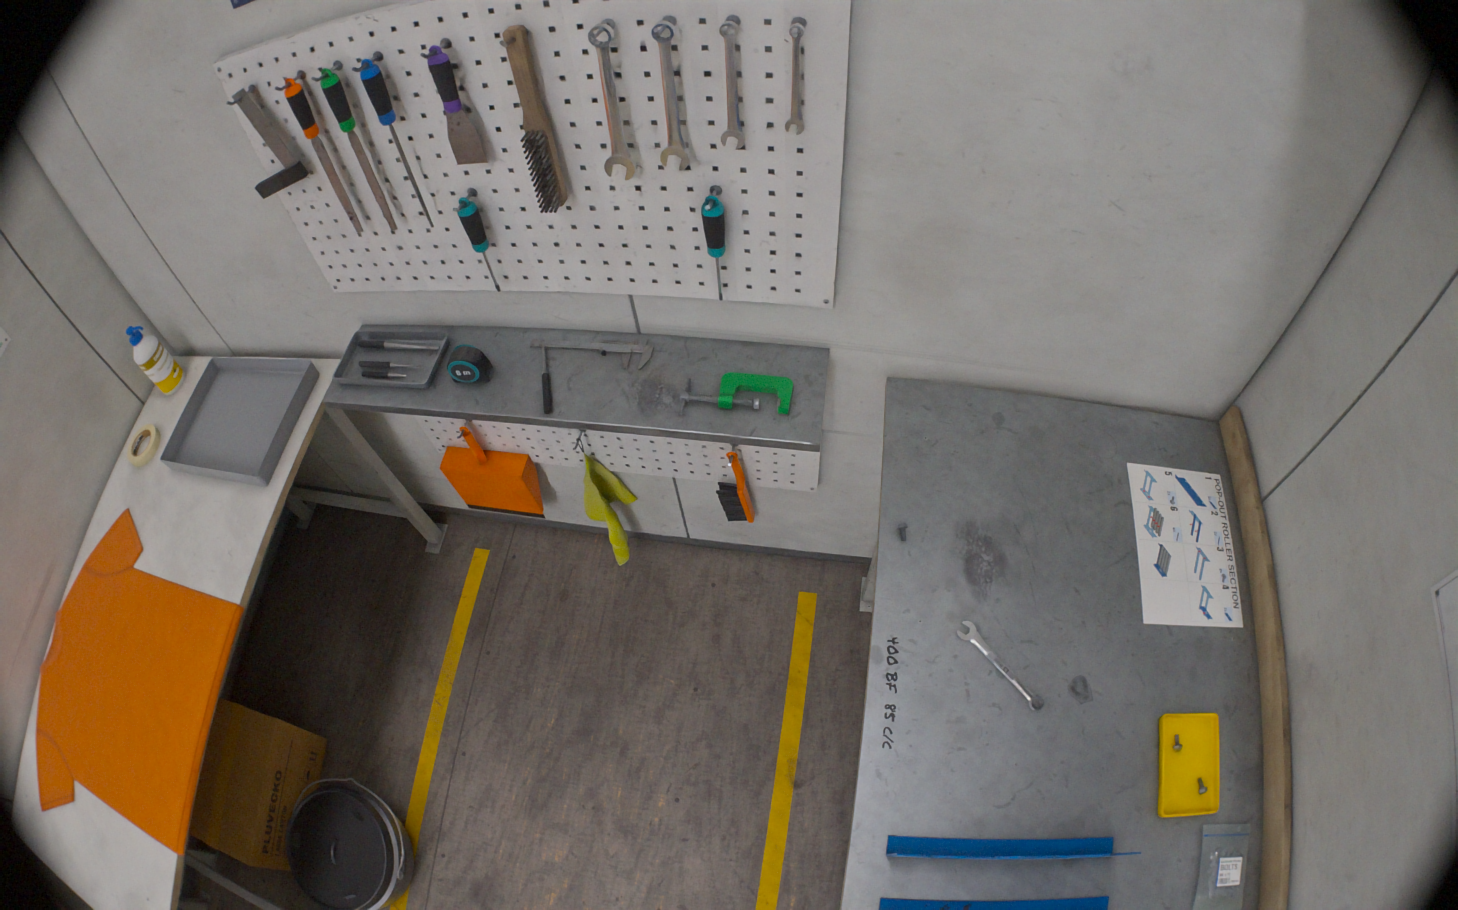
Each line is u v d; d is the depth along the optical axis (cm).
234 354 150.2
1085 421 118.7
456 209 94.6
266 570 202.5
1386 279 66.9
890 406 121.7
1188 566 103.6
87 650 106.8
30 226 91.3
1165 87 67.7
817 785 169.7
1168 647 97.1
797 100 76.3
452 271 114.9
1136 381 116.1
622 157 86.4
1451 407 54.3
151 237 111.7
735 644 189.8
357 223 101.4
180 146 90.4
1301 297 88.7
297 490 197.8
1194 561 103.9
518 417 119.3
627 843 163.5
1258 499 102.3
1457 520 52.4
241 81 77.8
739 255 105.0
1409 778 52.3
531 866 160.2
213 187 100.0
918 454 116.7
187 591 114.3
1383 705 61.6
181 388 143.3
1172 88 67.4
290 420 131.9
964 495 112.5
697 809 167.8
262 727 151.7
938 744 93.2
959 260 101.3
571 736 178.2
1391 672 61.4
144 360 129.9
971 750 92.3
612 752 175.9
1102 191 84.3
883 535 109.7
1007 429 118.4
